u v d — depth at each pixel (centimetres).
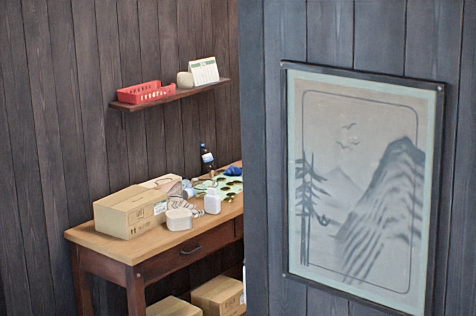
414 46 159.3
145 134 377.8
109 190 366.3
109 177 364.9
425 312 172.5
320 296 194.4
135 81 366.1
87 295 358.6
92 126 351.2
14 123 319.3
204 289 392.1
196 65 382.2
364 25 165.7
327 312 194.2
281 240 195.7
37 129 328.5
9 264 330.3
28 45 317.2
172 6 375.1
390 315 179.2
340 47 171.3
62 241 350.2
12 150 321.0
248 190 201.0
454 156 160.1
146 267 331.7
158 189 372.9
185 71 390.3
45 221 341.2
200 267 427.9
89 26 339.3
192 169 408.0
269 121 190.5
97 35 343.7
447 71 155.9
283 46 181.6
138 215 340.7
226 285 395.5
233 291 389.4
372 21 164.2
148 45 368.0
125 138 368.0
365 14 164.9
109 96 355.6
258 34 185.3
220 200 378.5
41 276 344.8
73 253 351.6
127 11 354.2
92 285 369.3
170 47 379.3
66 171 344.8
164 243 334.2
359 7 165.4
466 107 155.2
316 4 172.4
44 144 332.7
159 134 384.7
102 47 347.1
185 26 384.3
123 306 387.8
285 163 188.2
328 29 172.1
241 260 455.4
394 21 160.8
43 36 322.0
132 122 369.6
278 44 182.4
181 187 383.9
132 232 339.4
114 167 366.1
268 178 195.6
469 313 167.1
